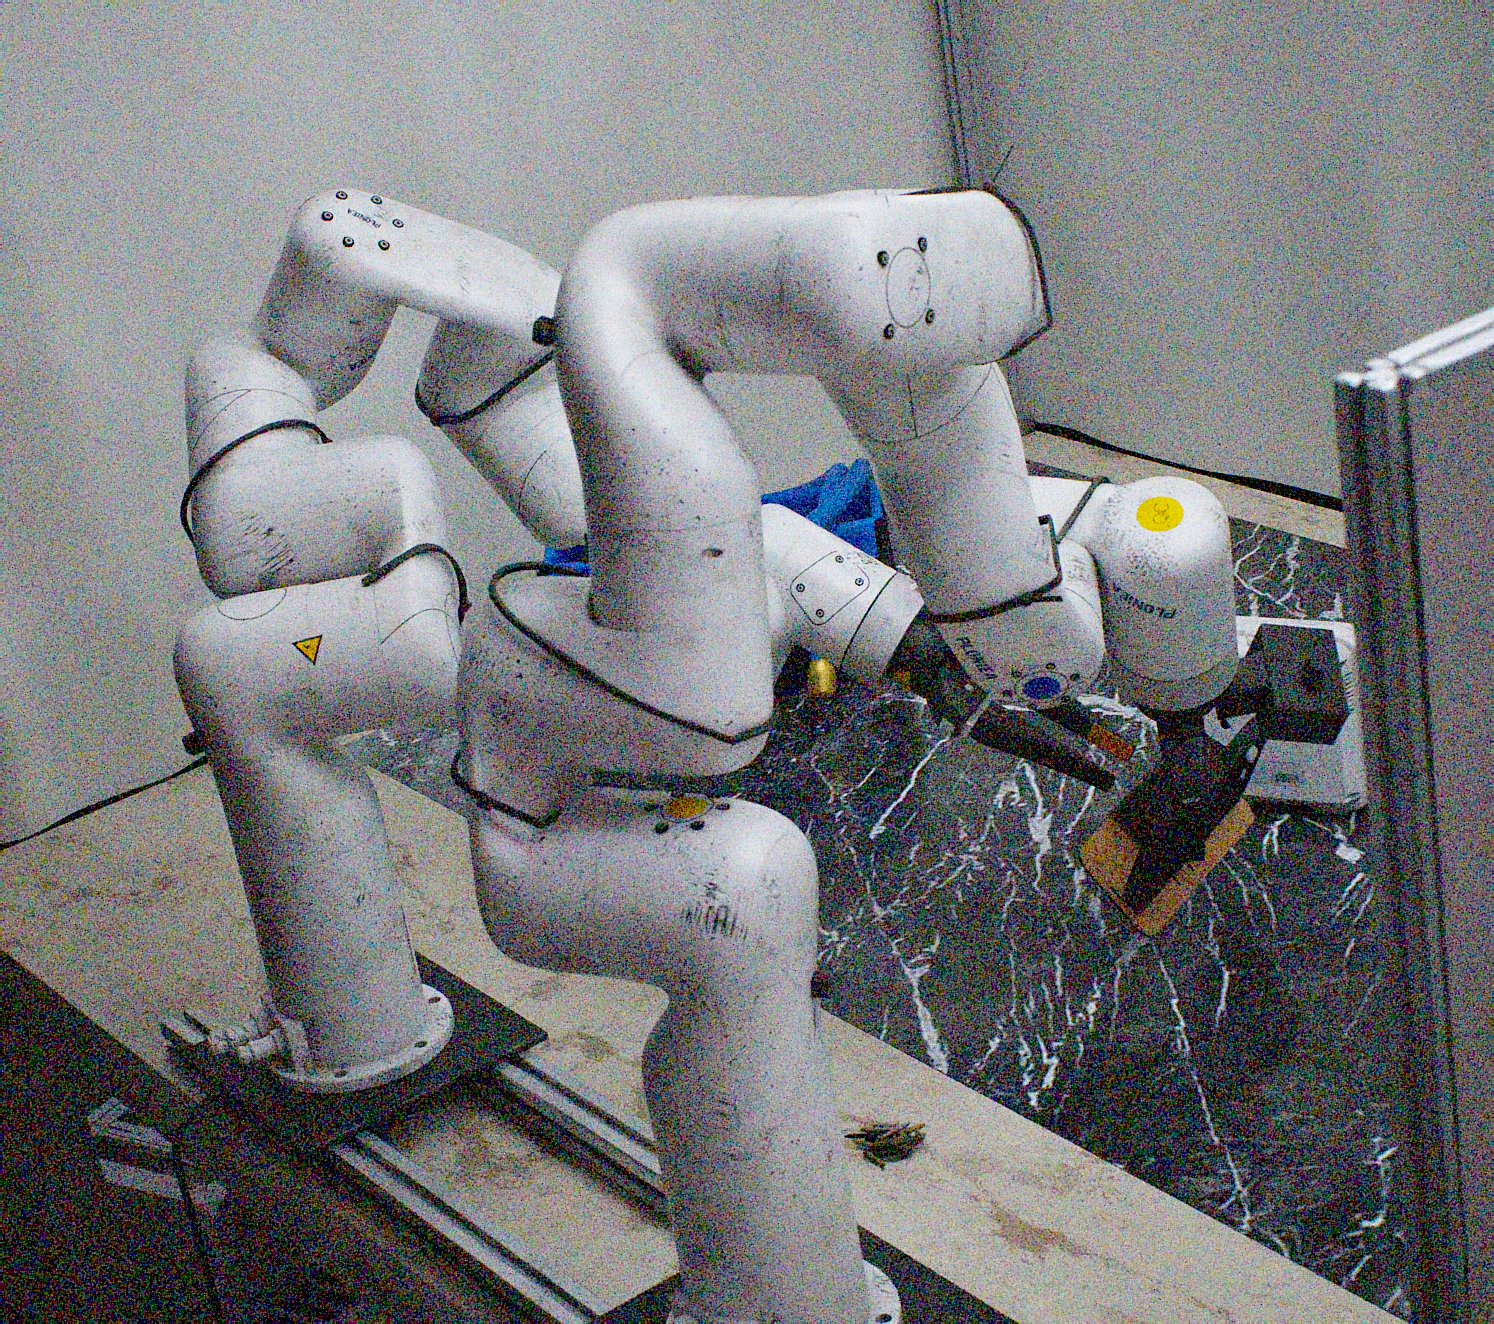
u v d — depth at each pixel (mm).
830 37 2719
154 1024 2137
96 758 2486
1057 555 1672
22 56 2304
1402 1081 981
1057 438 2876
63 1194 2487
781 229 1423
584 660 1466
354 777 1902
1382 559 899
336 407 2529
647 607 1444
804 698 2442
